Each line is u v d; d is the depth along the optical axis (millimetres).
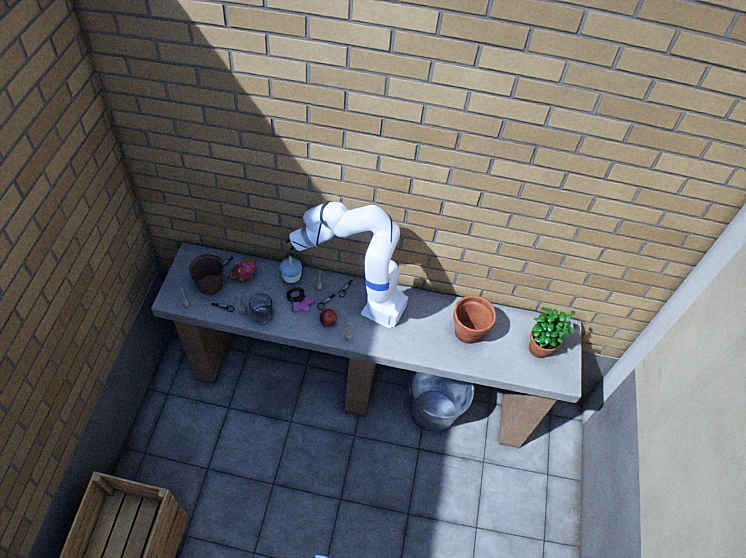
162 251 2627
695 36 1395
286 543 2504
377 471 2705
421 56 1616
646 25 1405
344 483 2667
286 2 1561
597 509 2452
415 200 2062
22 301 1741
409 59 1627
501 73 1606
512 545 2542
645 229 1944
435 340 2325
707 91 1507
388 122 1817
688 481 1777
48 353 1935
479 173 1910
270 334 2305
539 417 2504
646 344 2322
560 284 2262
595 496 2507
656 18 1384
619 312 2322
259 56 1717
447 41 1560
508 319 2397
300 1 1551
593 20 1427
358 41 1614
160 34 1716
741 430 1556
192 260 2331
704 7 1333
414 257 2311
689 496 1750
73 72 1761
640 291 2197
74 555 2131
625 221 1936
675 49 1434
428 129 1807
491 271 2287
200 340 2559
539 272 2231
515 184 1912
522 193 1935
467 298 2277
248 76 1781
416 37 1569
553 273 2219
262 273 2460
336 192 2109
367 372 2481
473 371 2257
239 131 1972
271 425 2802
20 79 1529
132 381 2662
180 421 2786
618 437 2405
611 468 2405
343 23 1579
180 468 2660
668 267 2063
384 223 1974
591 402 2818
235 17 1624
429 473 2711
